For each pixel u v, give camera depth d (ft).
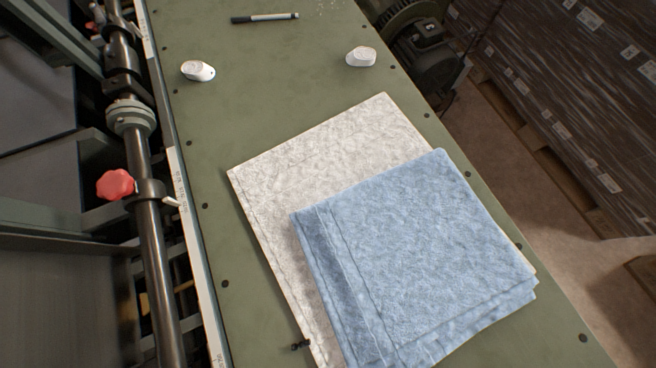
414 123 1.383
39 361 0.686
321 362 0.979
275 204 1.219
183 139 1.384
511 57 4.151
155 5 1.802
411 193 1.173
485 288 1.018
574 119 3.632
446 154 1.221
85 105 1.875
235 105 1.460
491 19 4.287
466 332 0.974
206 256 1.157
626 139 3.169
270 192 1.243
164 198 1.104
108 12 1.421
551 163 4.353
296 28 1.679
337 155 1.308
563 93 3.616
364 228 1.119
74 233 1.044
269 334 1.031
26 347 0.671
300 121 1.407
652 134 2.930
